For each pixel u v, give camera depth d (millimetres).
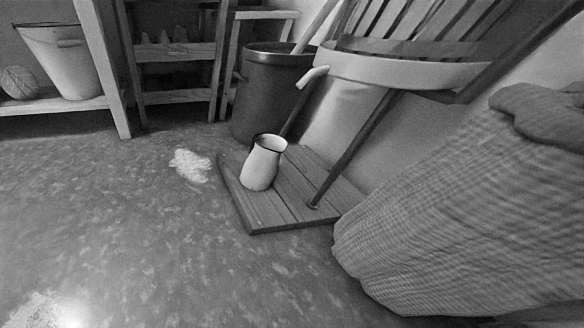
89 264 462
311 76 369
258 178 544
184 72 1160
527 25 307
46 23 782
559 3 207
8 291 420
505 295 228
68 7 867
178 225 543
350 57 325
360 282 426
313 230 527
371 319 377
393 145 506
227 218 560
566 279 192
